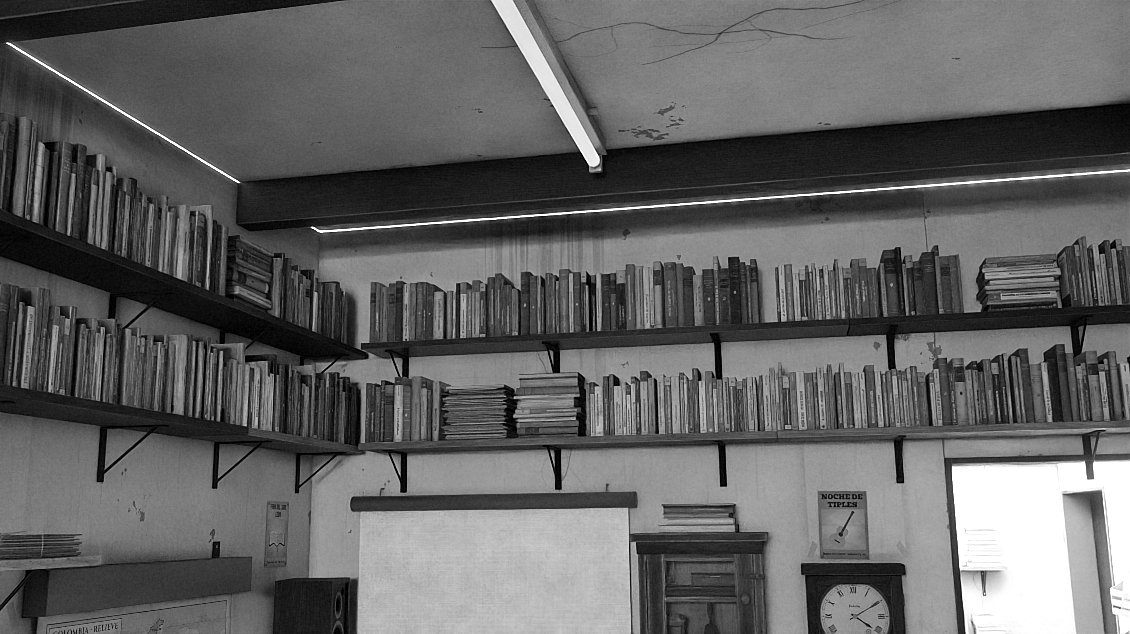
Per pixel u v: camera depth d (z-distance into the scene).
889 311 3.605
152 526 3.130
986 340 3.714
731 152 3.349
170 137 3.300
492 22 2.569
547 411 3.807
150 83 2.899
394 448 3.877
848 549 3.684
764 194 3.942
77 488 2.813
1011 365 3.489
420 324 3.983
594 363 4.011
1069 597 6.898
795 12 2.536
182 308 3.198
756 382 3.726
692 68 2.842
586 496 3.858
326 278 4.325
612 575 3.812
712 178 3.347
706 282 3.763
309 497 4.145
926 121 3.239
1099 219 3.706
